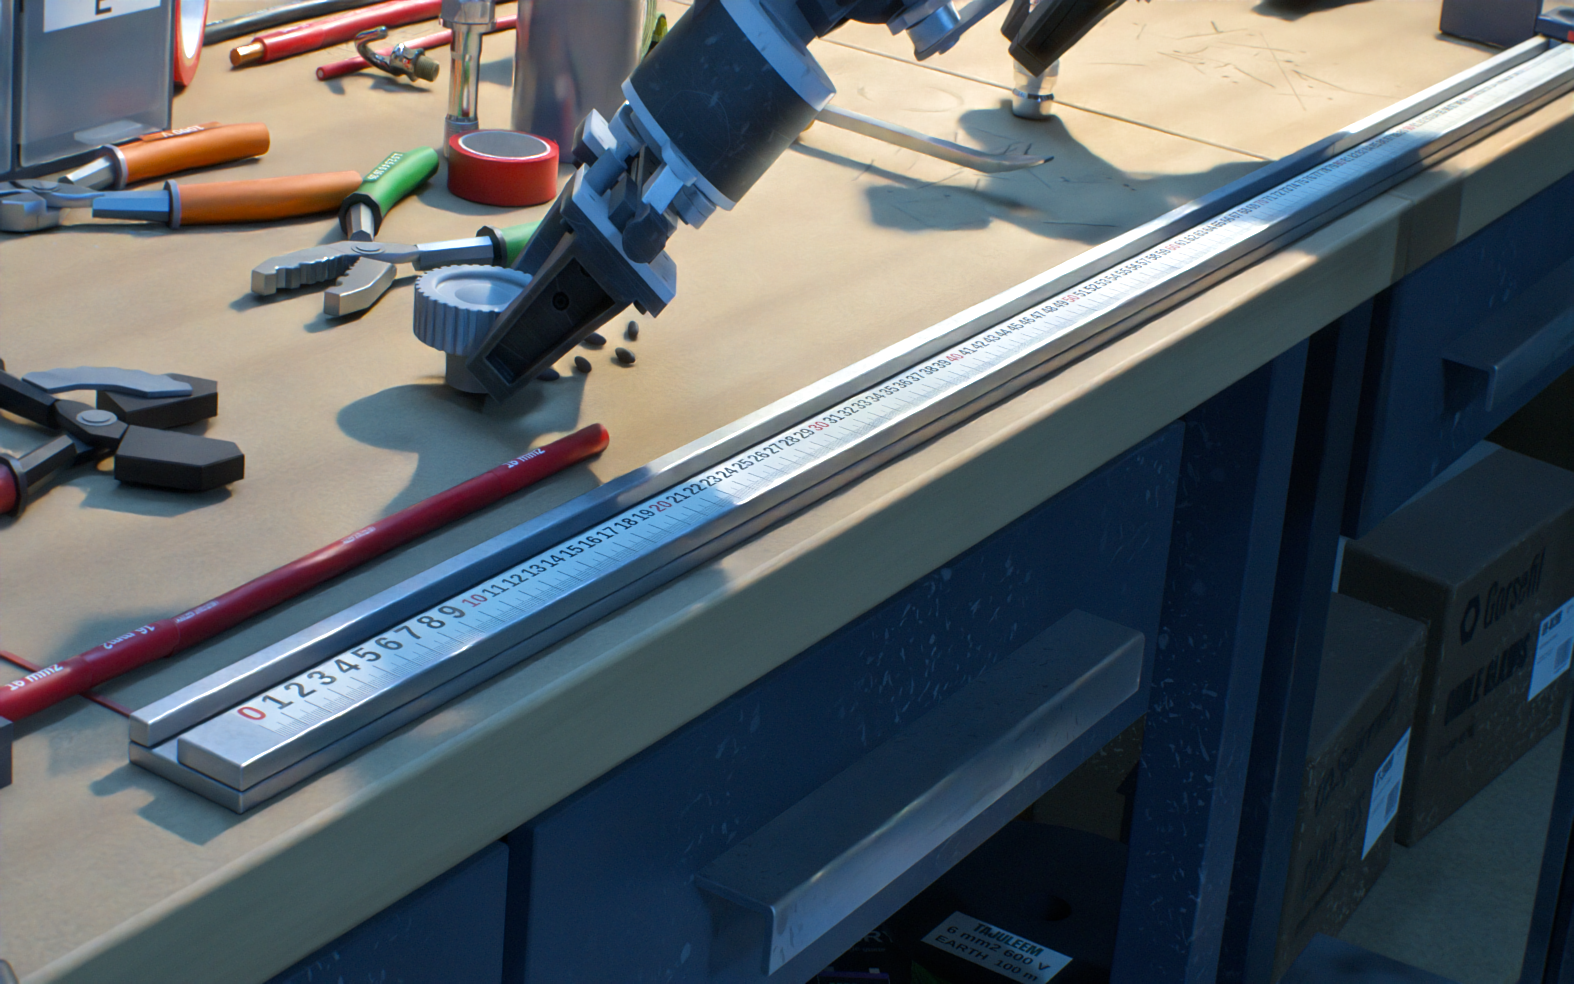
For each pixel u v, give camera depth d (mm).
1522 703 2693
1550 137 1654
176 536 949
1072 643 1254
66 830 773
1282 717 1600
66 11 1255
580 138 1102
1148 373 1216
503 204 1298
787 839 1074
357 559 936
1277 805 1622
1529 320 1735
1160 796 1545
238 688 832
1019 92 1522
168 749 805
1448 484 2684
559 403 1090
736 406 1106
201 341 1111
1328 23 1816
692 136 1041
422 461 1027
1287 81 1665
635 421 1082
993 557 1200
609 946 1005
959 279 1272
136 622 889
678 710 946
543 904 961
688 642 941
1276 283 1323
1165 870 1553
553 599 902
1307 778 2196
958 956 1971
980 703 1192
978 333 1190
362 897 818
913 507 1057
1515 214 1734
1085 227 1362
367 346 1124
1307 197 1396
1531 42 1772
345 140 1367
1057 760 1310
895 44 1641
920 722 1171
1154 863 1556
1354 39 1784
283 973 853
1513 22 1797
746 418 1056
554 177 1311
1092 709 1238
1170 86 1623
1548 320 1739
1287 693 1595
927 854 1213
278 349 1111
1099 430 1186
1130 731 2259
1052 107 1553
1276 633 1591
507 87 1477
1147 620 1364
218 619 882
